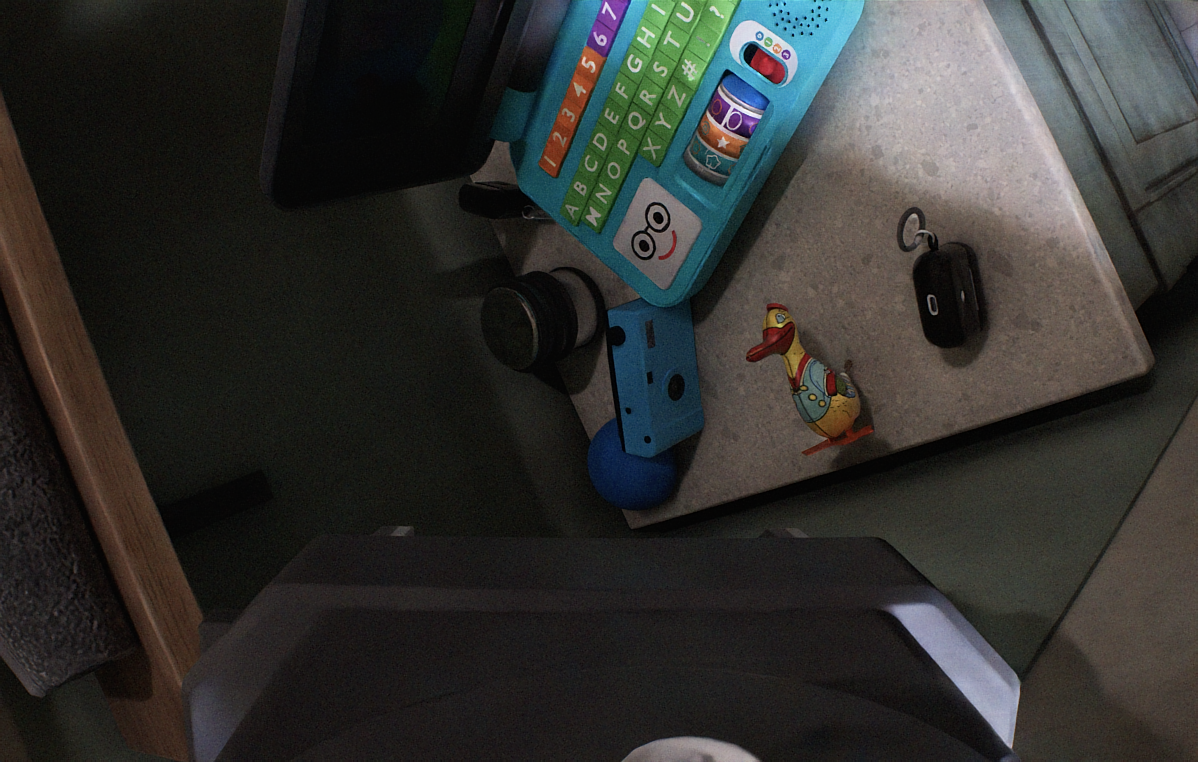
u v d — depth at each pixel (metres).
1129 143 0.658
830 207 0.575
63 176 0.596
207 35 0.700
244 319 0.651
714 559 0.131
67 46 0.624
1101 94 0.657
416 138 0.618
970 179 0.505
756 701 0.056
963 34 0.482
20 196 0.368
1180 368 0.519
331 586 0.118
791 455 0.656
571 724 0.053
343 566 0.125
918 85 0.509
